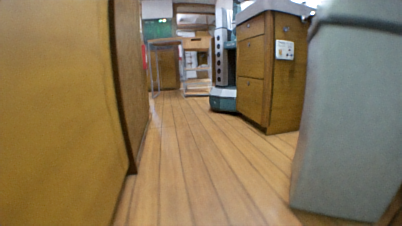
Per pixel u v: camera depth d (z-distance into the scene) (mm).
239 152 899
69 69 279
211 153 906
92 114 386
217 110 1670
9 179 115
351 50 274
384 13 193
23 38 143
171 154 910
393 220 237
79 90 323
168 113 1740
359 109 298
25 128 156
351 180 342
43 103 199
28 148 158
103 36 467
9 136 126
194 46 2386
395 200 348
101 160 409
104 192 389
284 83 986
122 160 600
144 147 998
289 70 964
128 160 685
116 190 481
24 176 141
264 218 464
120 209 517
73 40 287
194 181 680
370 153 299
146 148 985
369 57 252
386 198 276
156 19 2997
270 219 456
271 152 872
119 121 622
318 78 350
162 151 946
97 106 421
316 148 387
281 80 974
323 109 353
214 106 1681
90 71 381
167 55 3273
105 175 419
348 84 301
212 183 662
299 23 874
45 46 196
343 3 247
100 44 449
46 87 207
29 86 167
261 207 512
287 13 833
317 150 387
